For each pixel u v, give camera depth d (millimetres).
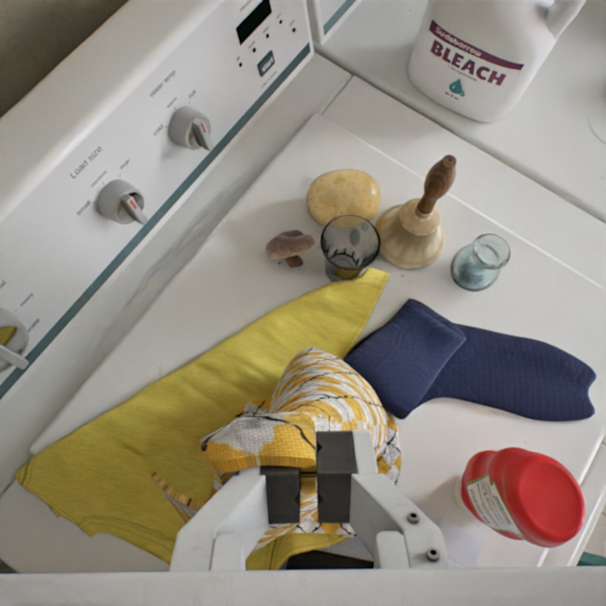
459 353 569
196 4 527
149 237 621
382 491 122
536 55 584
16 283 497
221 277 591
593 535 1416
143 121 530
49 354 576
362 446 135
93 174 510
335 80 708
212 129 621
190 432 533
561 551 523
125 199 518
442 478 536
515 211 660
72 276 550
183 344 565
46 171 468
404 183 641
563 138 698
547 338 588
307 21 673
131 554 519
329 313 579
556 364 568
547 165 684
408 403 517
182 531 112
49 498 523
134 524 507
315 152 648
